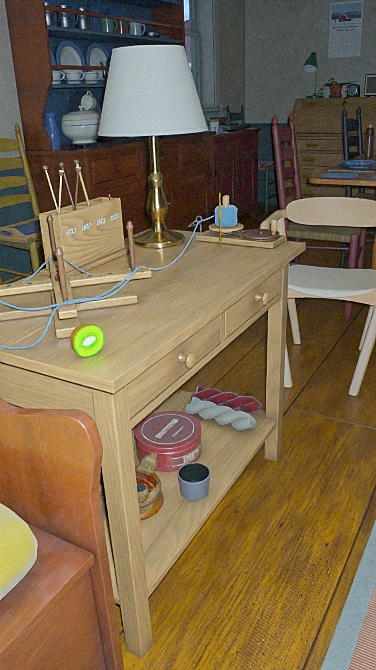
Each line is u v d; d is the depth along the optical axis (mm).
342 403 2093
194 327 1024
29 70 2946
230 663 1146
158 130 1332
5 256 3193
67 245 1294
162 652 1175
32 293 1213
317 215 2240
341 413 2029
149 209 1533
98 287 1233
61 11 2882
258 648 1175
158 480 1375
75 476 837
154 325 1018
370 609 1245
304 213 2235
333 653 1148
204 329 1150
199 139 3978
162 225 1559
